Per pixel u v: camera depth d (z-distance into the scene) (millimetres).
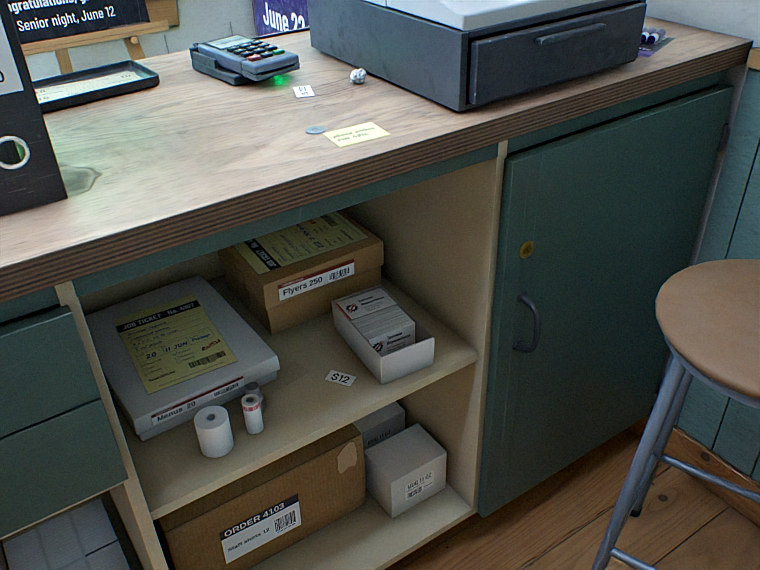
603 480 1566
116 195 748
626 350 1393
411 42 935
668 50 1112
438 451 1370
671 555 1406
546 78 942
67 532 1320
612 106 1050
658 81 1052
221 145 852
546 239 1076
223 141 862
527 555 1417
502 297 1082
